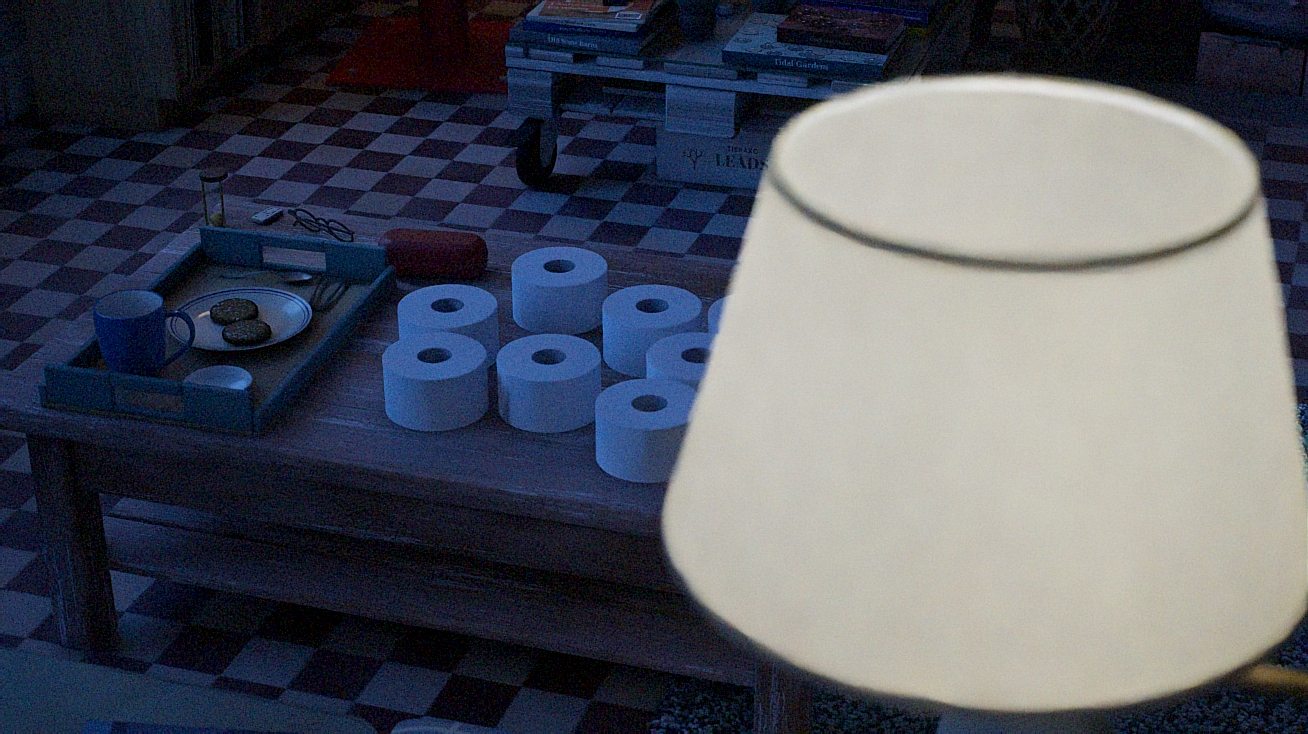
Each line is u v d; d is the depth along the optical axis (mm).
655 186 4579
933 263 916
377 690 3046
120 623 3192
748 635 997
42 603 3238
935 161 1126
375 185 4591
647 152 4741
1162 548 944
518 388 2835
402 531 2869
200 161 4708
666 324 2957
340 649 3132
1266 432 975
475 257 3231
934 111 1104
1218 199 1060
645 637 2912
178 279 3229
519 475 2760
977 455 927
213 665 3100
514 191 4560
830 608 966
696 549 1031
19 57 4914
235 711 2313
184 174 4646
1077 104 1092
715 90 4335
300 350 3041
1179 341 929
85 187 4589
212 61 4935
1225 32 5393
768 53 4294
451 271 3239
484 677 3072
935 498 936
